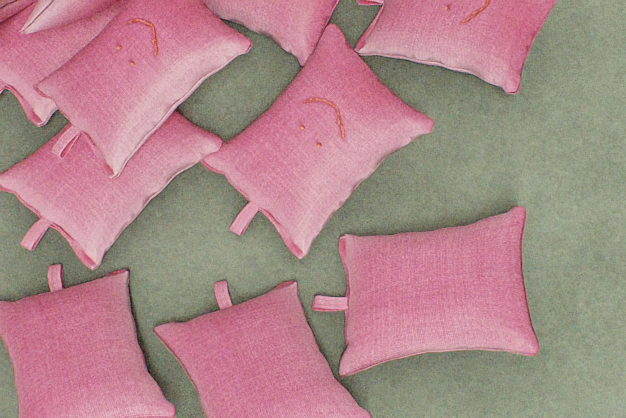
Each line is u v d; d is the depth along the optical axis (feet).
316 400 2.402
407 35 2.757
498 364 2.581
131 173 2.619
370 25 2.826
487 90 2.806
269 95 2.793
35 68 2.696
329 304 2.593
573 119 2.784
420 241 2.557
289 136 2.630
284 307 2.534
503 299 2.474
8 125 2.758
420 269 2.527
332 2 2.752
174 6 2.580
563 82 2.817
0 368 2.561
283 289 2.581
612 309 2.627
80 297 2.524
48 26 2.583
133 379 2.417
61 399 2.388
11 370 2.560
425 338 2.494
